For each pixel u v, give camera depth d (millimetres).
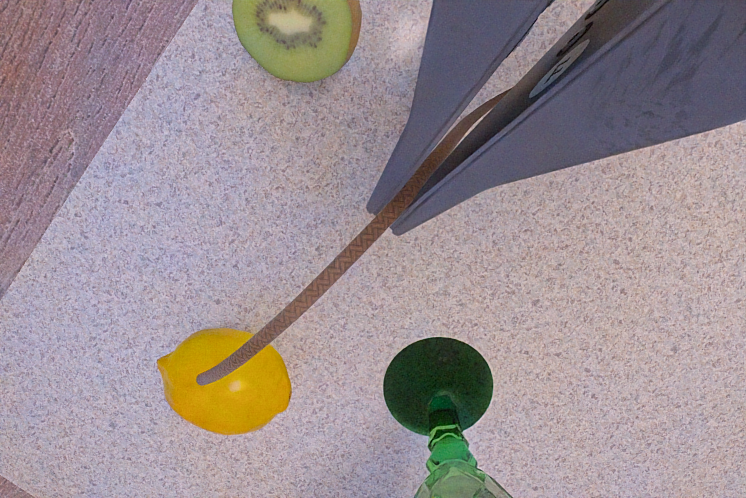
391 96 260
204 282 286
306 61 228
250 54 237
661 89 69
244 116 264
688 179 266
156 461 316
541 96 79
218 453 313
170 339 295
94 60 261
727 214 270
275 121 264
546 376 295
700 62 65
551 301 284
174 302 289
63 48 260
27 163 275
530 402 300
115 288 288
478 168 93
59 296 290
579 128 78
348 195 272
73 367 301
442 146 124
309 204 274
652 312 285
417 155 97
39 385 305
